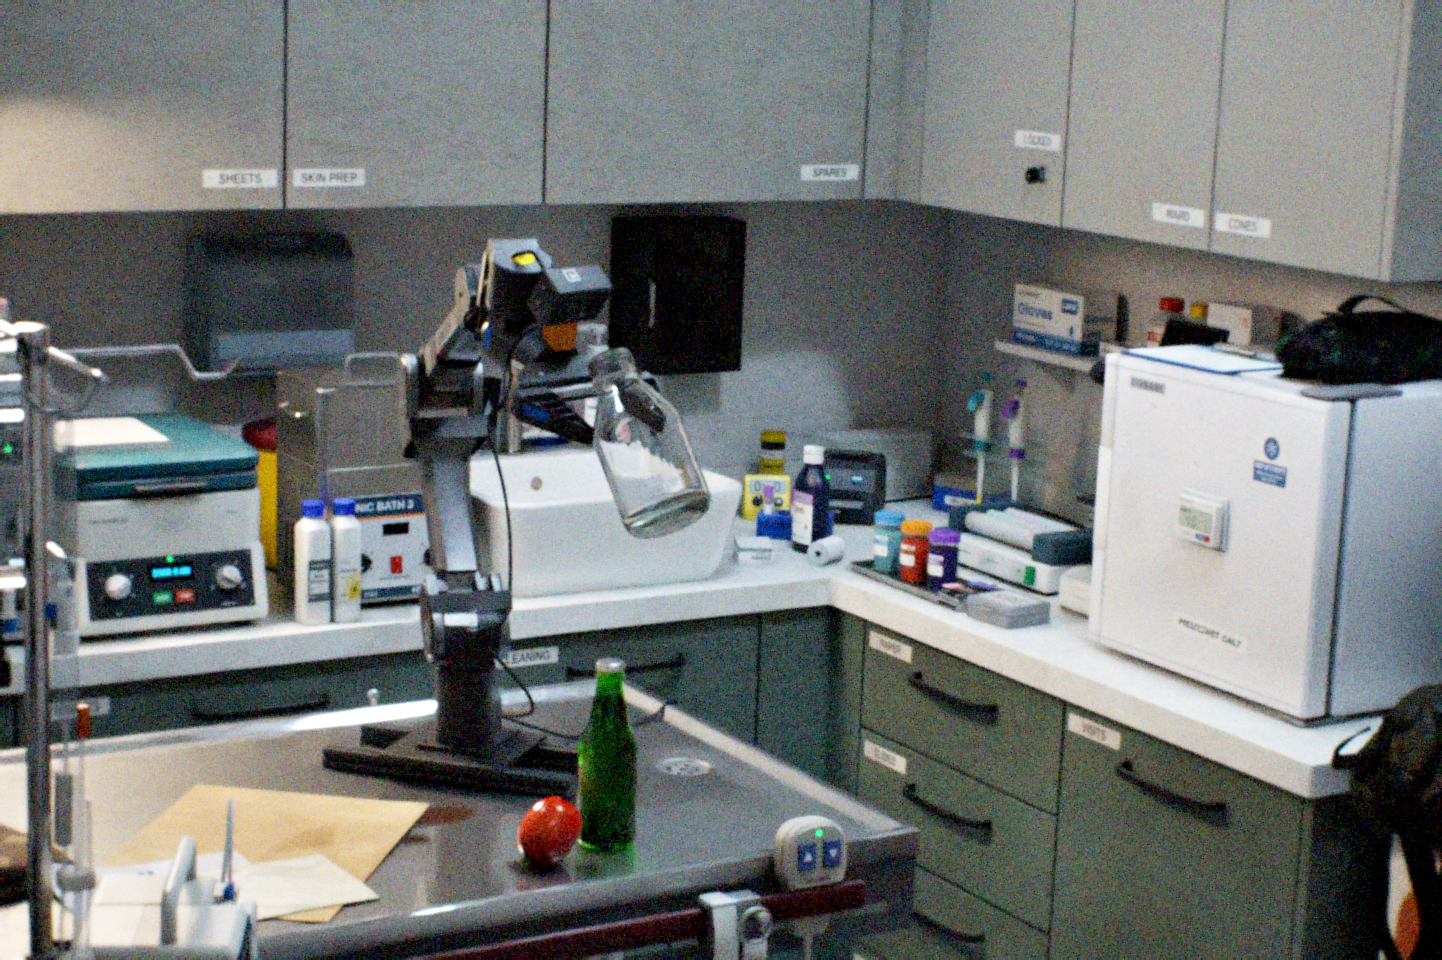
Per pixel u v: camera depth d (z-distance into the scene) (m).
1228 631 3.506
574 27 4.024
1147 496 3.628
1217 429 3.498
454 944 2.420
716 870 2.551
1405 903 3.259
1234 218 3.691
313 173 3.850
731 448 4.739
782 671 4.162
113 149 3.691
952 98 4.232
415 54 3.898
